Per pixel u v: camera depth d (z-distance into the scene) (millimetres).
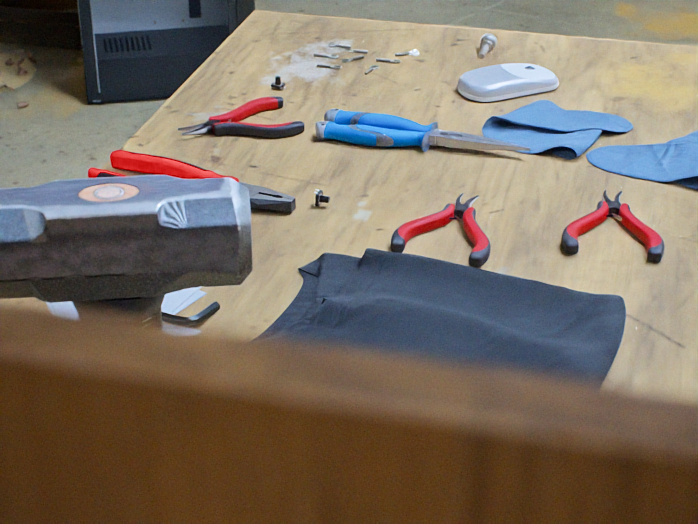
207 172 1260
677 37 3667
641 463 106
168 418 116
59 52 3579
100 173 1259
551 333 1030
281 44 1606
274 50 1588
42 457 122
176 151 1343
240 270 665
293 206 1223
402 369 114
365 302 1048
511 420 108
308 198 1251
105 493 123
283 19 1683
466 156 1331
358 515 116
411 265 1104
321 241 1179
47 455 122
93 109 3243
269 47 1597
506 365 990
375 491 114
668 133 1378
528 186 1272
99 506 124
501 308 1062
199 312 1058
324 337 1025
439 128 1390
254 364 115
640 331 1050
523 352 995
